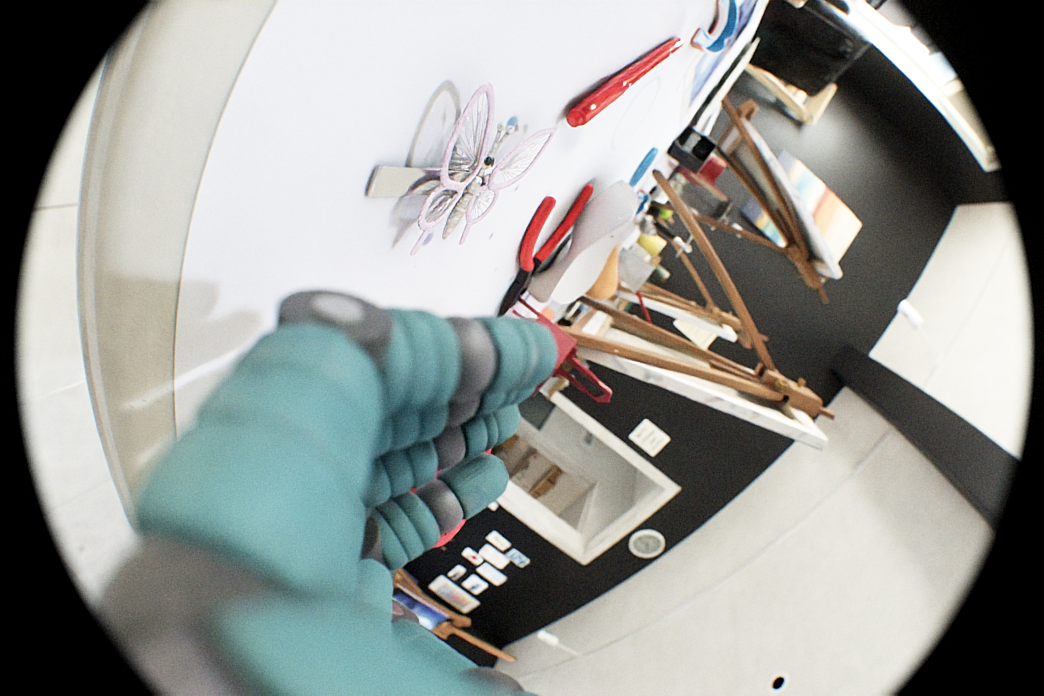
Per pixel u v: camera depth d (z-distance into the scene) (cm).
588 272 44.0
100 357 5.0
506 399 7.8
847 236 201.1
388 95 7.8
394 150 9.5
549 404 551.3
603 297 66.4
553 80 13.4
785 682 105.1
